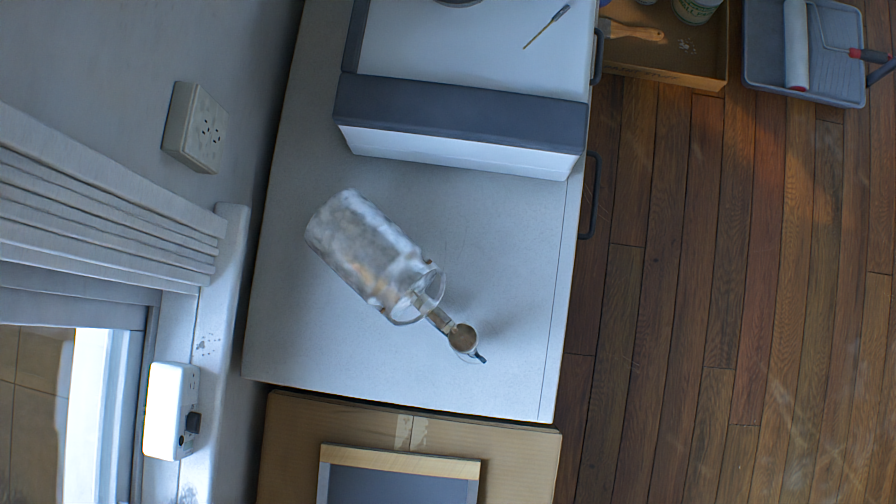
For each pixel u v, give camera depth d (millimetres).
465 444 1177
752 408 1629
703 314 1658
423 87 894
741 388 1635
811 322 1653
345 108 891
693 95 1724
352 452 1153
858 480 1601
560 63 918
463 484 1151
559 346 1038
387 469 1149
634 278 1669
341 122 898
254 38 979
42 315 630
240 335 1109
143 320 879
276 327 1043
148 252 696
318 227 936
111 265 628
